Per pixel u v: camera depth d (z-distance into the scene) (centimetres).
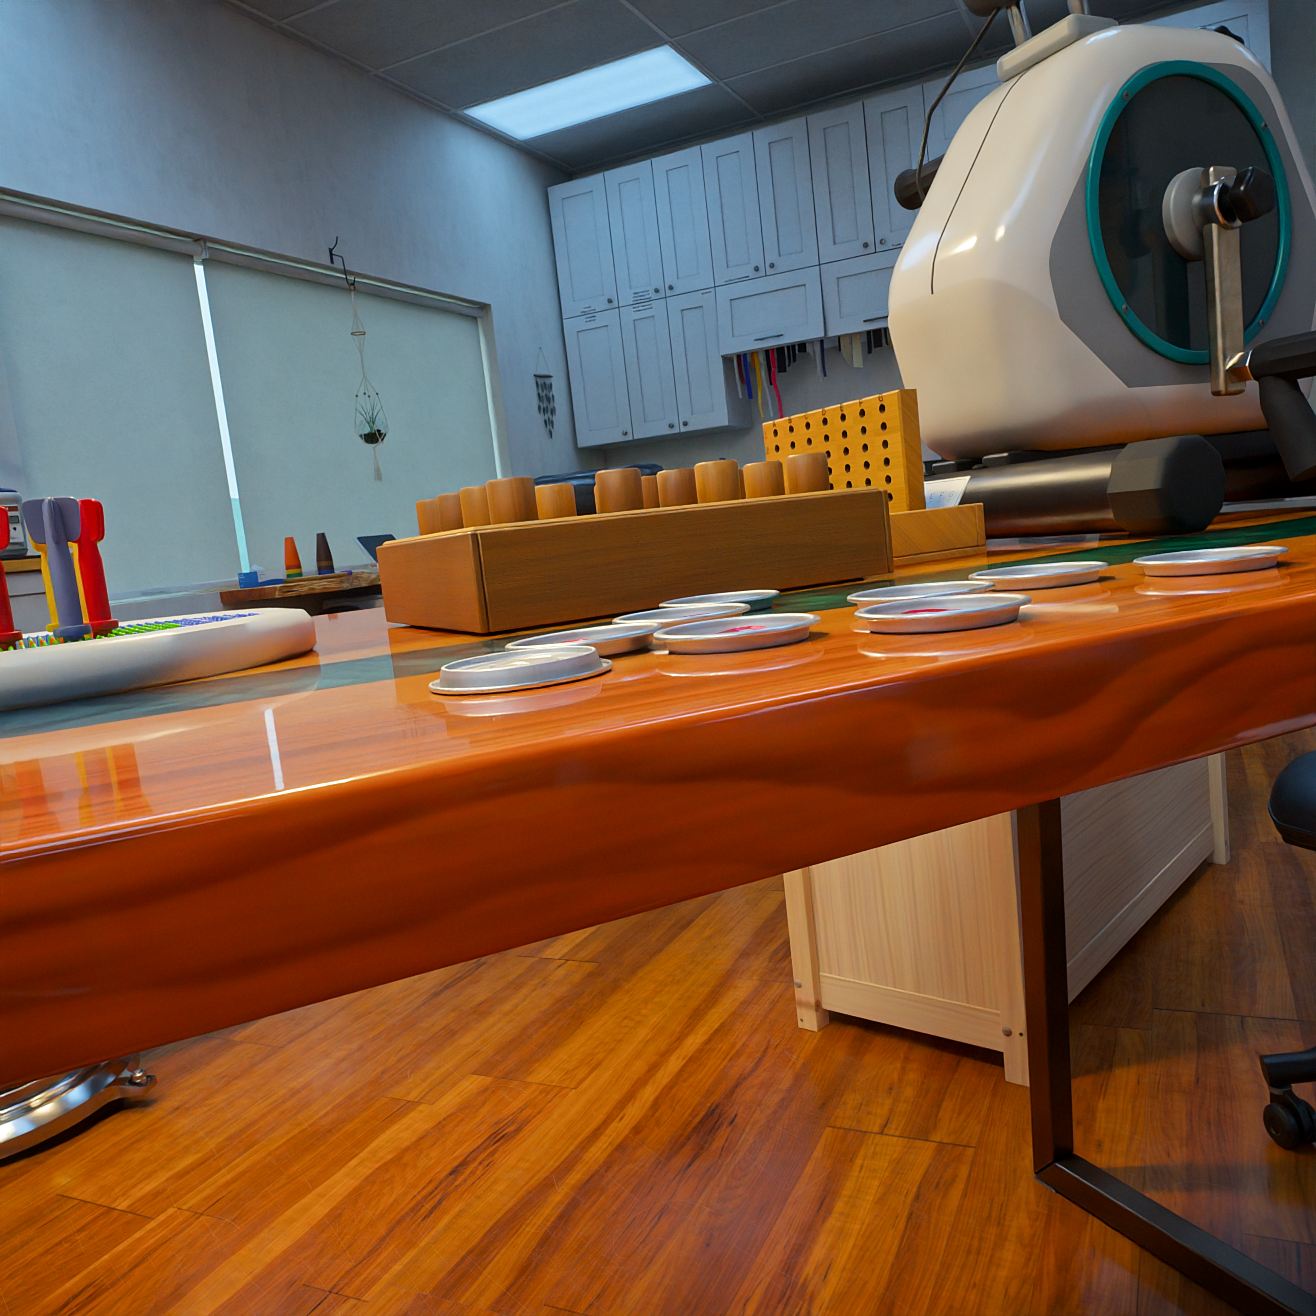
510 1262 123.7
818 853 26.9
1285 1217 117.0
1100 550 67.1
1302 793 123.4
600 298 640.3
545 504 66.9
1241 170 85.0
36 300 363.4
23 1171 155.1
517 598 54.0
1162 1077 146.7
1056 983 122.1
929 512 74.7
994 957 150.7
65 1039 19.9
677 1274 118.7
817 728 26.7
